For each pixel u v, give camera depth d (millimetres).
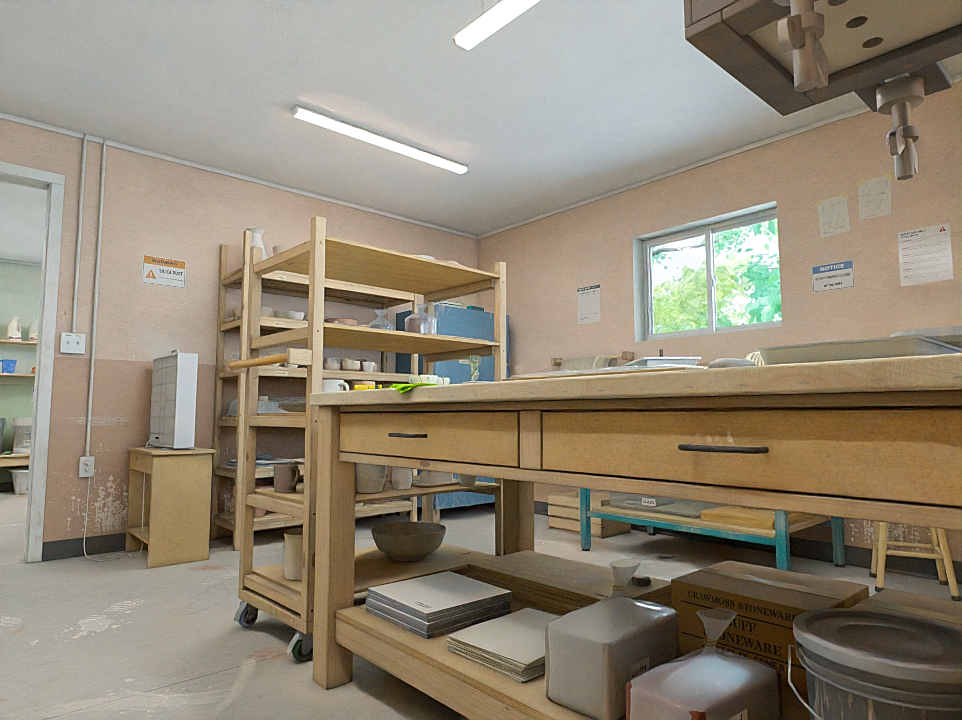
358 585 2102
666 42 2686
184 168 3919
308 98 3156
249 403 2340
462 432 1388
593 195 4559
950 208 2940
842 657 847
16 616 2385
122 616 2383
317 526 1833
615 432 1073
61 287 3432
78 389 3453
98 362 3528
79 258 3486
